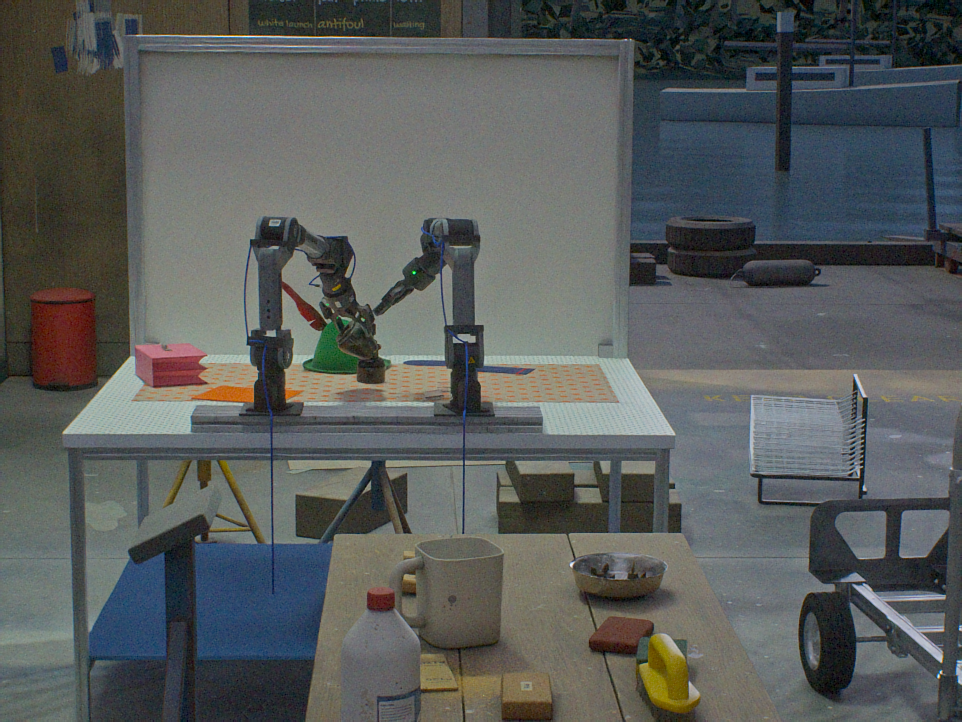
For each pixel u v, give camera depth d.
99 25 8.916
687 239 13.115
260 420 4.326
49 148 9.009
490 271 5.345
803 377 9.380
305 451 4.340
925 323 11.165
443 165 5.289
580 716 2.401
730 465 7.462
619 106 5.238
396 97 5.252
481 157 5.289
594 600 2.889
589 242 5.340
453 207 5.310
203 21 8.933
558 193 5.314
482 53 5.239
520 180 5.304
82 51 8.934
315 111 5.251
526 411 4.396
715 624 2.777
